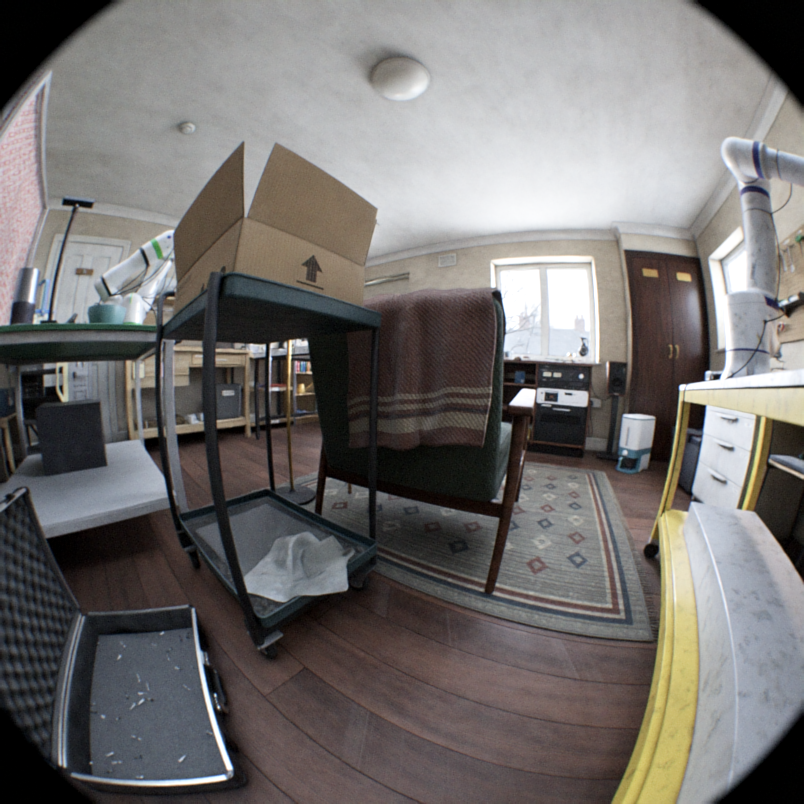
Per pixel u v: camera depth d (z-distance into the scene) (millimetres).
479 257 2963
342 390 865
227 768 114
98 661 185
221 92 667
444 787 164
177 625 414
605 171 1263
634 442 1678
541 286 2788
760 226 231
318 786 151
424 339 666
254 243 373
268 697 327
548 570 794
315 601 545
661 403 1923
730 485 697
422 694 387
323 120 1139
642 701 221
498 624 589
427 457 790
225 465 1729
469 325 595
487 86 821
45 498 395
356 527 1119
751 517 335
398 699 374
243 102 812
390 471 874
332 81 811
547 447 2392
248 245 365
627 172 1165
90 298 1347
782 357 579
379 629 585
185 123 783
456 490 783
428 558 917
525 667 431
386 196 2149
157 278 1068
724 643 115
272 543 681
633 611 501
